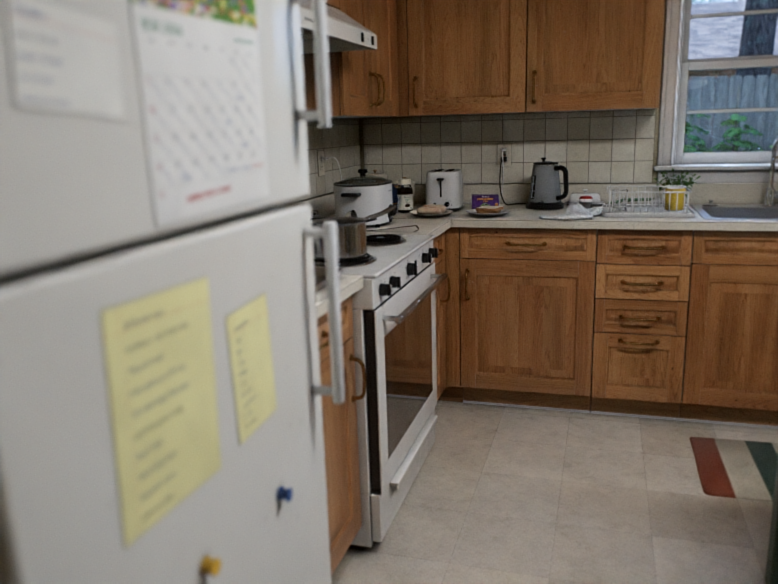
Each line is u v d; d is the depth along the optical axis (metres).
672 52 3.322
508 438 3.055
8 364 0.645
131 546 0.828
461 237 3.209
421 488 2.657
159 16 0.838
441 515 2.470
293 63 1.201
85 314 0.739
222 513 1.029
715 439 2.976
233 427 1.050
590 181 3.562
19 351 0.656
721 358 3.011
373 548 2.289
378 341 2.087
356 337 2.087
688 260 2.957
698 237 2.926
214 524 1.008
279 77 1.152
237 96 1.021
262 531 1.156
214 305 0.985
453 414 3.325
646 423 3.165
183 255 0.907
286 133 1.185
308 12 2.023
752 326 2.947
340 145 3.563
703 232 2.916
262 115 1.097
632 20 3.062
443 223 3.033
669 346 3.060
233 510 1.060
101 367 0.766
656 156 3.458
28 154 0.658
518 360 3.267
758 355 2.966
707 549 2.231
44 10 0.668
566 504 2.517
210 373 0.979
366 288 2.042
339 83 2.706
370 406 2.143
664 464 2.786
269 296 1.148
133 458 0.823
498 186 3.685
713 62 3.359
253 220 1.092
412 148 3.779
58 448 0.709
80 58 0.715
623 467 2.772
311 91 2.743
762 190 3.341
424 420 2.686
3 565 0.662
